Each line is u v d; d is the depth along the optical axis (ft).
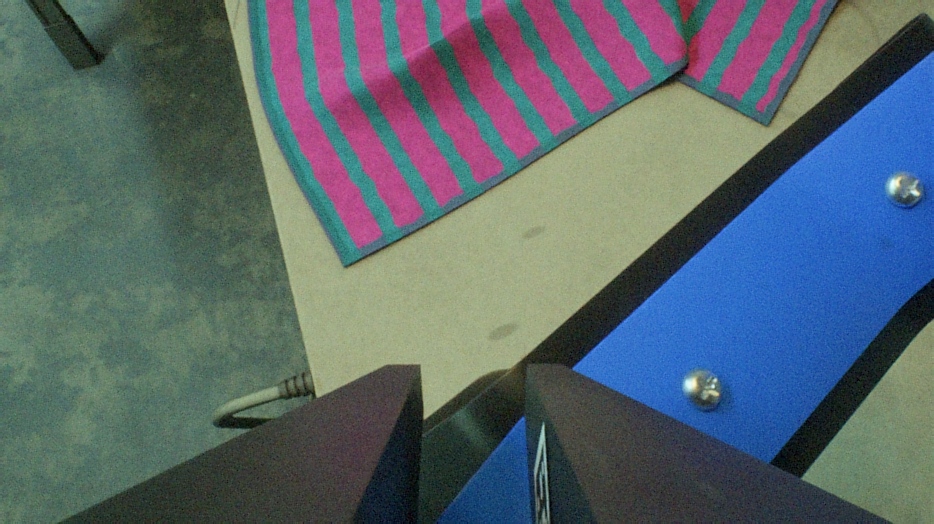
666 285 0.440
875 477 0.956
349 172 1.054
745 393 0.433
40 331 3.940
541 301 1.014
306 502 0.166
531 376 0.329
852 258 0.486
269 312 3.942
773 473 0.186
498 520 0.333
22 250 4.040
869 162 0.495
